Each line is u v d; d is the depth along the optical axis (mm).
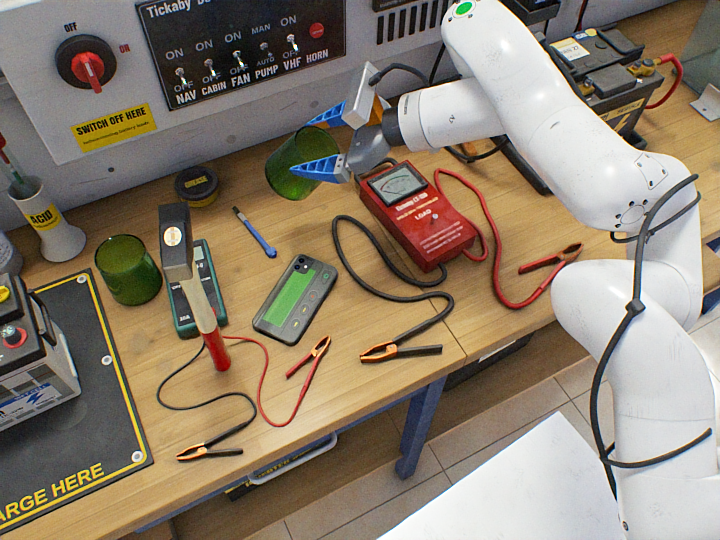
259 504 1418
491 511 836
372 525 1569
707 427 503
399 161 1122
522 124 638
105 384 863
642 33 1356
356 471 1464
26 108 759
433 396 1133
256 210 1051
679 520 494
